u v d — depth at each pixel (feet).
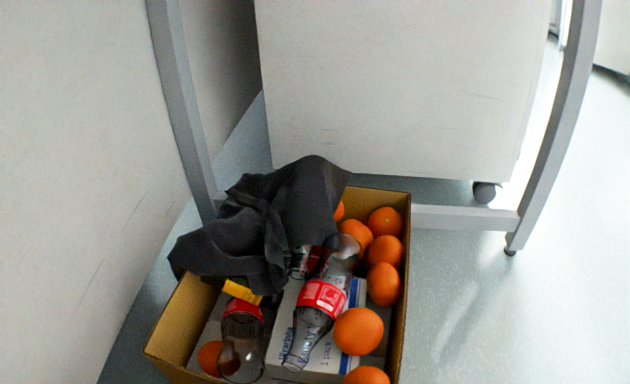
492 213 1.934
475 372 1.491
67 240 1.063
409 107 2.051
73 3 0.901
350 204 1.698
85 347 1.108
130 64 1.365
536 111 3.941
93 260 1.220
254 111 3.993
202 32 2.036
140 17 1.356
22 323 0.781
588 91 4.898
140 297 1.984
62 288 1.017
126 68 1.340
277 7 1.765
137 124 1.499
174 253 1.213
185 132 1.835
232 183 2.897
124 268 1.447
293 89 2.101
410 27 1.722
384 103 2.065
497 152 2.125
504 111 1.924
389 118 2.126
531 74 1.715
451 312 1.816
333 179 1.557
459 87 1.896
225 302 1.513
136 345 1.704
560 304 1.710
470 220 1.957
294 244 1.284
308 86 2.073
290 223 1.325
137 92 1.461
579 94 1.273
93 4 1.013
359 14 1.727
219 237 1.276
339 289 1.158
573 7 1.078
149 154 1.634
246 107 3.092
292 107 2.186
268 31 1.870
